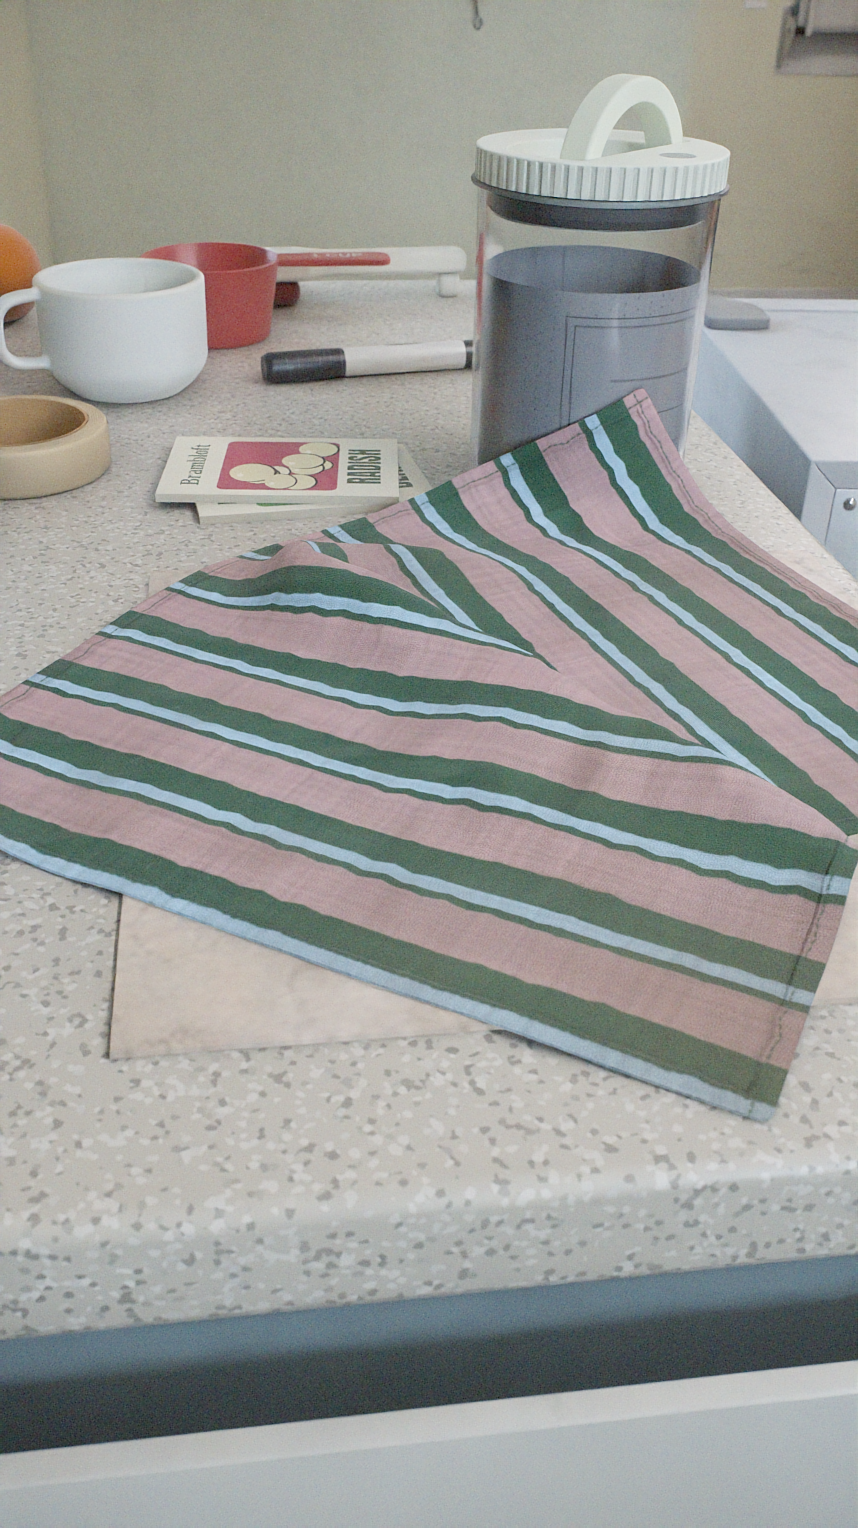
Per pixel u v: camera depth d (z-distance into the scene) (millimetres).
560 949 376
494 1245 318
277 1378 340
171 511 649
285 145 2901
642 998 359
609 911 389
